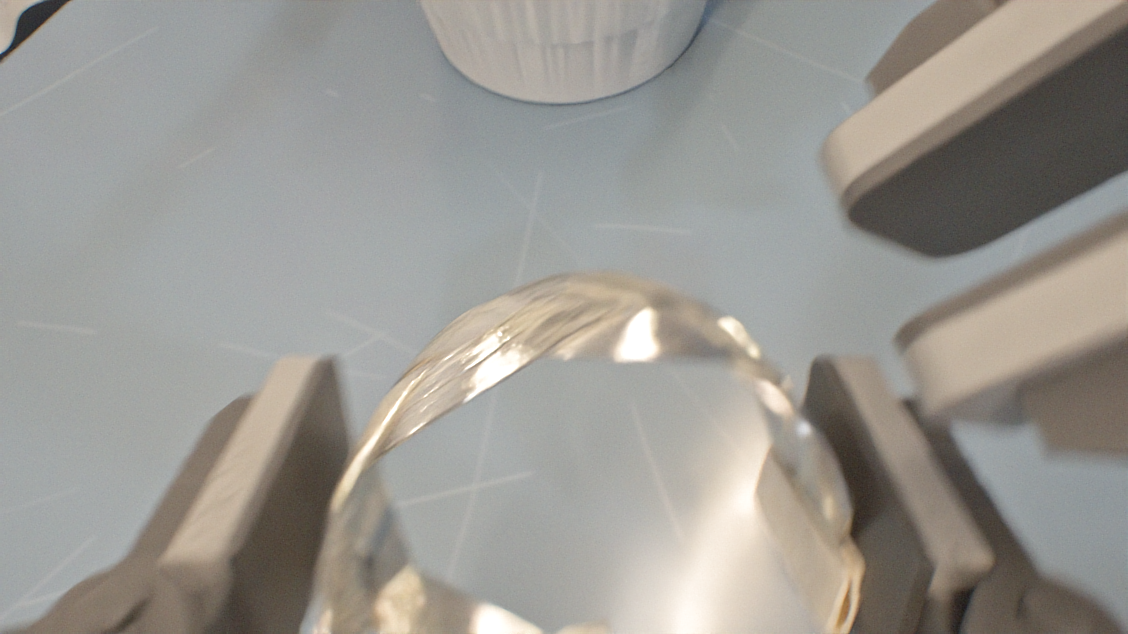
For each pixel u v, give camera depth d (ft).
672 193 1.395
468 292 1.324
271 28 1.701
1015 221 0.238
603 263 1.332
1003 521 0.271
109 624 0.216
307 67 1.631
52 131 1.595
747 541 1.086
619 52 1.397
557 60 1.392
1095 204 1.315
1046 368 0.174
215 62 1.660
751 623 1.033
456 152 1.482
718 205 1.374
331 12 1.712
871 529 0.279
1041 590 0.220
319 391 0.329
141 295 1.374
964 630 0.222
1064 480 1.093
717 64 1.544
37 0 1.809
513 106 1.530
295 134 1.538
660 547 1.091
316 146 1.518
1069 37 0.174
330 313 1.325
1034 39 0.180
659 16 1.354
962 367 0.181
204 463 0.304
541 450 1.175
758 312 1.262
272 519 0.277
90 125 1.595
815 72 1.513
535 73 1.432
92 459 1.224
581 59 1.392
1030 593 0.219
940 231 0.235
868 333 1.229
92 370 1.305
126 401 1.271
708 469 1.141
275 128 1.550
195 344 1.315
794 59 1.534
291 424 0.303
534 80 1.452
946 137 0.192
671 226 1.359
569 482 1.147
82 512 1.182
